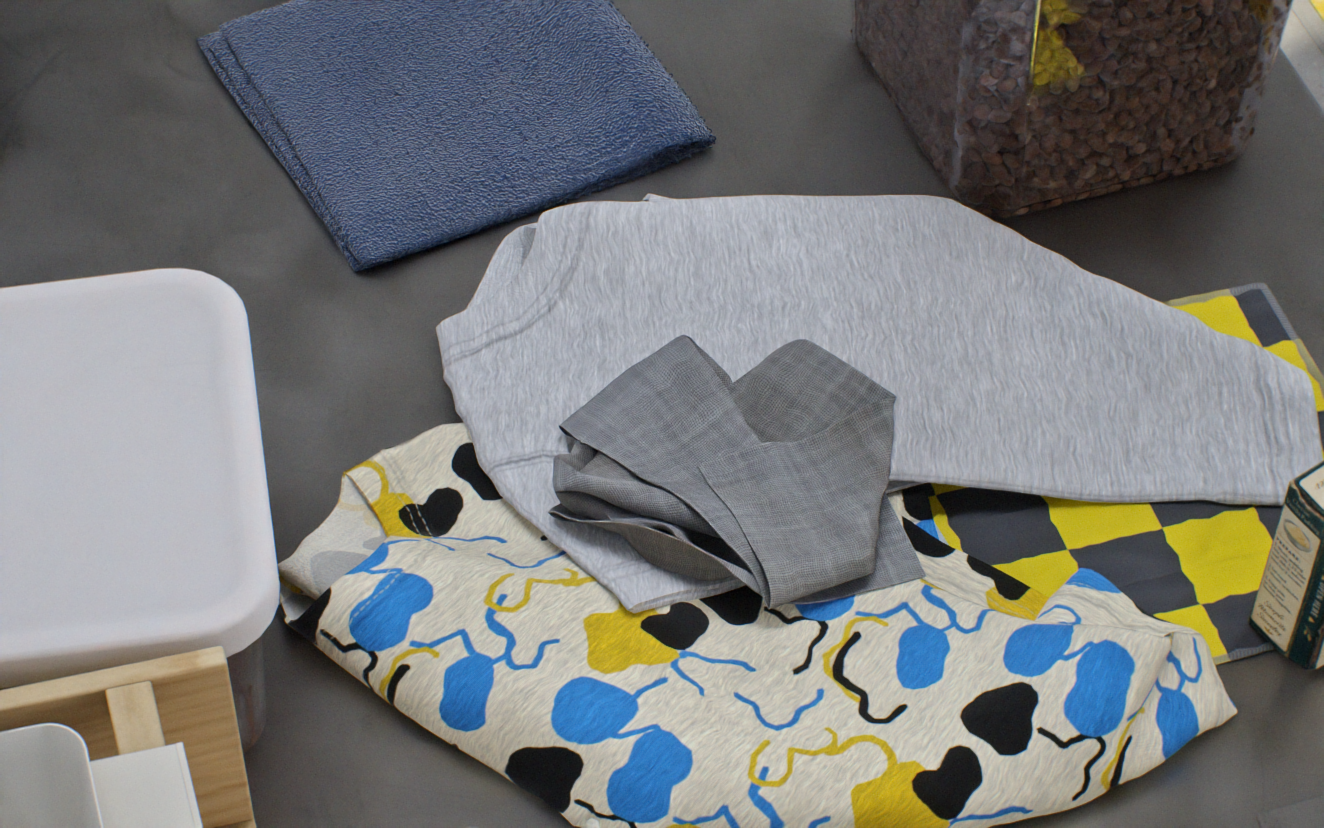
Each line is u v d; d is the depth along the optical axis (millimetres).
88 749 985
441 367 1212
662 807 1037
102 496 1032
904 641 1090
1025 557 1145
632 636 1077
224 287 1101
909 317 1194
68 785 956
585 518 1116
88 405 1062
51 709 963
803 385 1156
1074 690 1051
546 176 1281
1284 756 1080
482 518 1141
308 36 1342
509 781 1068
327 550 1115
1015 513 1160
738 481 1126
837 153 1306
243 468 1038
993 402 1174
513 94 1317
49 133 1308
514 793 1064
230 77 1327
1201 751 1082
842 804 1038
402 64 1331
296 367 1210
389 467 1147
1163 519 1160
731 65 1347
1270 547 1150
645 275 1208
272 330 1225
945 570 1130
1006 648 1081
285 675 1100
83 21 1363
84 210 1274
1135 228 1277
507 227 1270
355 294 1240
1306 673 1107
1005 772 1044
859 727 1061
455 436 1164
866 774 1044
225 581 1006
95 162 1295
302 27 1347
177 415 1059
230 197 1280
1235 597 1132
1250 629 1120
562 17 1336
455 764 1073
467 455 1159
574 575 1095
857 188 1291
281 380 1205
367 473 1143
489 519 1140
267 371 1208
